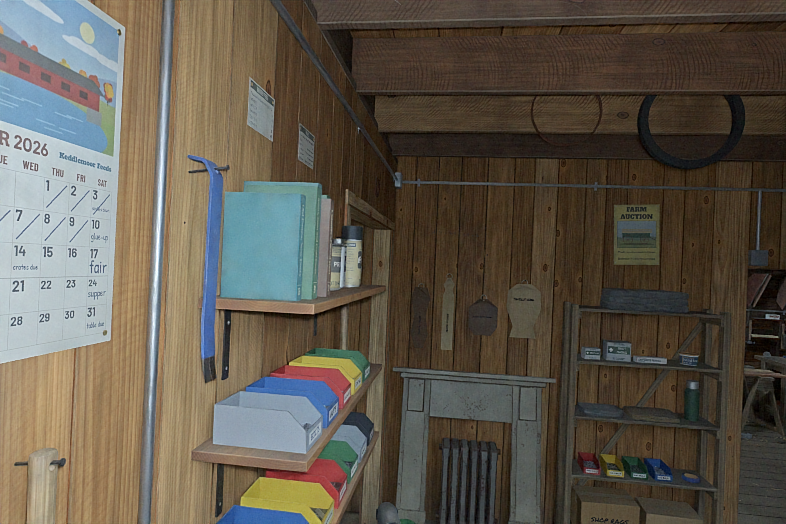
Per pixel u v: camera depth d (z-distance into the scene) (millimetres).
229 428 938
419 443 3506
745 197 3367
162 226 755
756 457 5216
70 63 590
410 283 3664
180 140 829
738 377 3361
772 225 3343
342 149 1964
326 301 963
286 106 1319
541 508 3523
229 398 998
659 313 3141
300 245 930
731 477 3360
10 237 521
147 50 733
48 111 561
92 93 627
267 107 1189
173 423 846
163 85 751
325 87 1682
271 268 927
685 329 3408
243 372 1121
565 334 3433
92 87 626
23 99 529
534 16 1464
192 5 848
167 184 798
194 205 882
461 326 3611
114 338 689
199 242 905
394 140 3364
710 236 3394
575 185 3493
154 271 750
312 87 1538
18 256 531
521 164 3567
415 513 3412
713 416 3379
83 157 617
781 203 3341
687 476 3250
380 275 3492
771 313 6799
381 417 3480
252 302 894
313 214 981
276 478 1216
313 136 1567
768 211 3347
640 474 3185
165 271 803
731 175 3380
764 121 2498
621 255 3468
